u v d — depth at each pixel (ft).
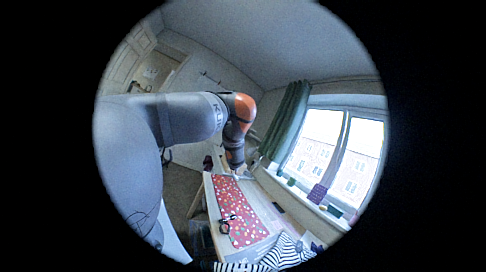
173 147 4.467
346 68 1.401
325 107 2.780
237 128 1.269
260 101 6.369
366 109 1.206
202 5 1.261
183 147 4.749
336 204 1.133
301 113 2.920
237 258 0.370
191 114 0.489
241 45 3.215
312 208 1.260
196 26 2.438
